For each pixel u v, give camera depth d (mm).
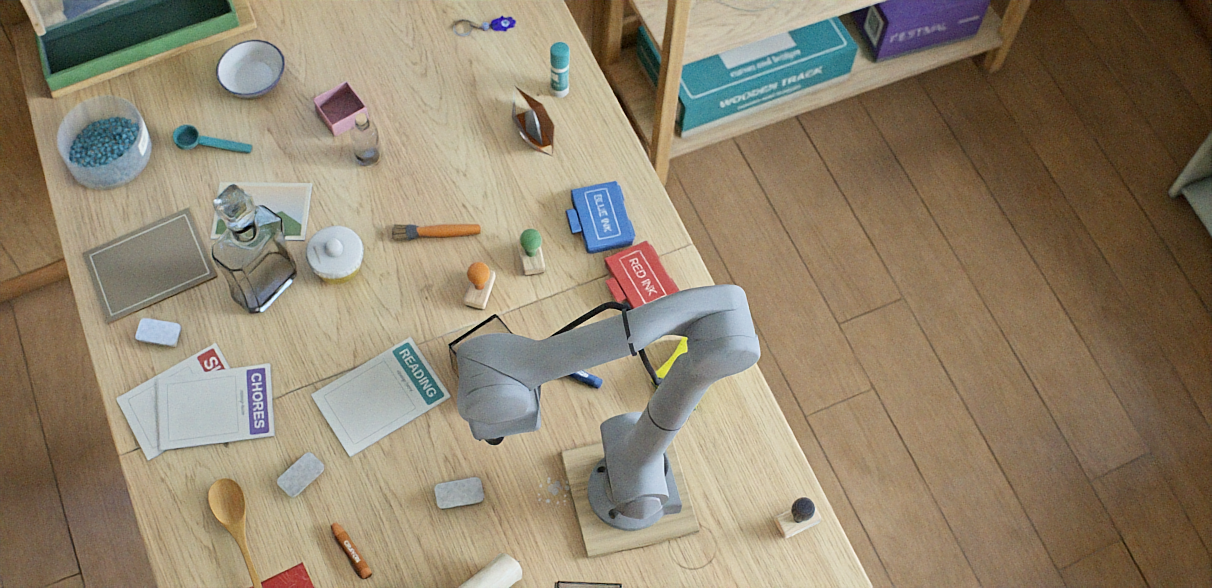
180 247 1834
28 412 2507
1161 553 2468
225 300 1803
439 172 1909
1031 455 2552
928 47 2824
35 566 2369
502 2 2055
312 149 1919
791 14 2464
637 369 1782
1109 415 2597
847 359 2631
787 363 2622
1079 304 2709
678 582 1652
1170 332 2688
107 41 1974
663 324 1257
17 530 2398
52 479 2448
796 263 2725
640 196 1904
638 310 1261
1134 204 2829
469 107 1962
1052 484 2526
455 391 1757
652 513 1586
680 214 2766
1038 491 2519
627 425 1585
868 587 1657
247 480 1688
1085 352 2659
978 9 2751
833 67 2712
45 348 2570
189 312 1793
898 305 2691
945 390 2609
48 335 2584
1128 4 3092
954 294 2708
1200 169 2752
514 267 1844
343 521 1670
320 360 1769
